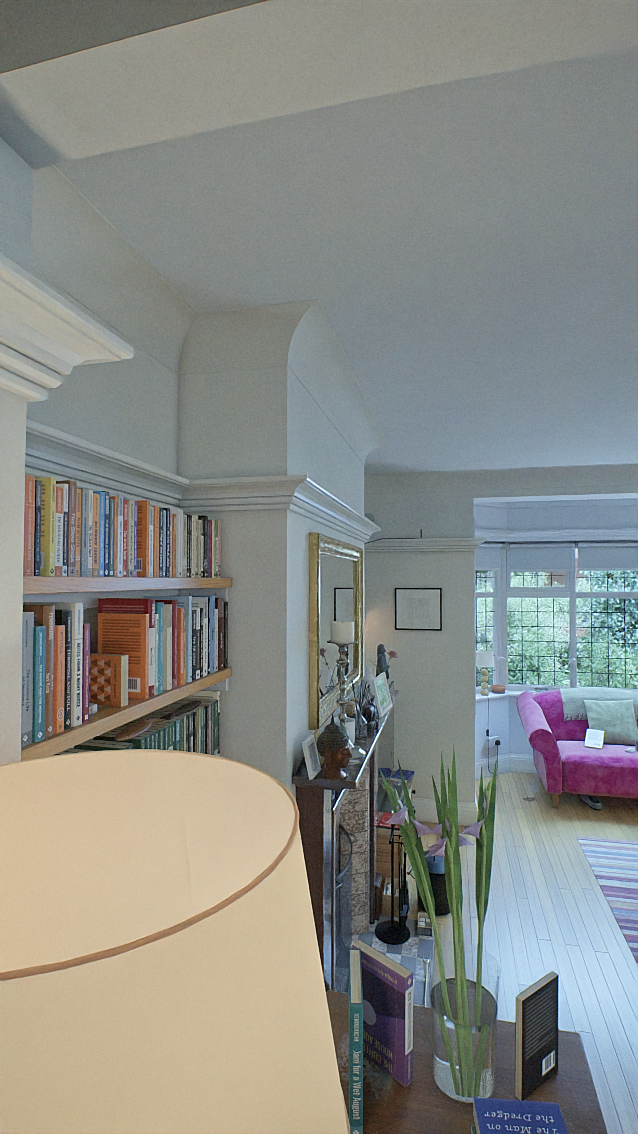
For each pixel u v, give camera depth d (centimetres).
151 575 134.9
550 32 49.7
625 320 169.3
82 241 126.1
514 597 544.2
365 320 170.7
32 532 96.6
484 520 518.3
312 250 134.0
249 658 173.3
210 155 103.3
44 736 95.1
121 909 60.3
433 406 256.0
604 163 104.7
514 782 496.2
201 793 57.6
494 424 285.4
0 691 61.9
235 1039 29.6
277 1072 31.5
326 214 120.5
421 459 369.6
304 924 37.9
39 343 62.8
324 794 178.1
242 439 176.1
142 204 117.0
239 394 176.8
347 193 113.8
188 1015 27.9
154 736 134.4
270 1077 31.0
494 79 86.9
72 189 111.8
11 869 54.8
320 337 181.0
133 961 26.9
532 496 407.9
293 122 95.7
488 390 233.9
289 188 112.3
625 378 218.7
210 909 29.8
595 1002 234.4
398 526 429.3
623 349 190.9
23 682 91.1
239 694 173.8
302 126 96.6
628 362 202.4
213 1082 28.1
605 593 522.8
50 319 60.3
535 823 411.8
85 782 57.5
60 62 52.7
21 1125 23.8
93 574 112.7
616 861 353.6
